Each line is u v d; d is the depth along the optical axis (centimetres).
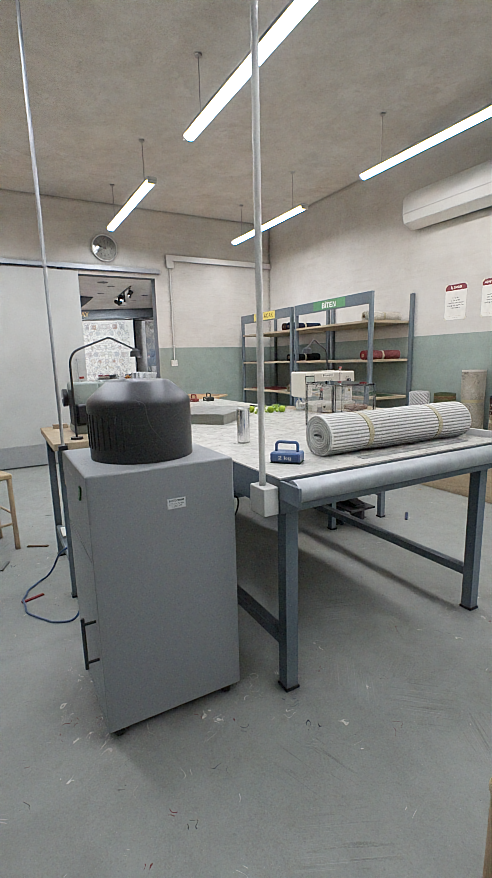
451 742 137.9
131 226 543.1
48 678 170.5
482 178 339.7
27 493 417.7
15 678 170.9
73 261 518.4
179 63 282.0
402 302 443.8
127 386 138.5
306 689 161.5
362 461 160.6
